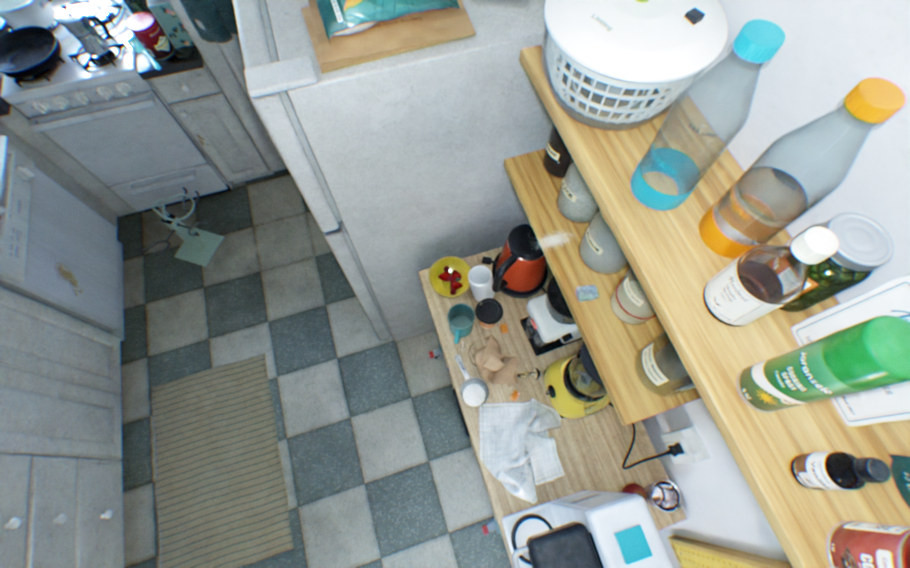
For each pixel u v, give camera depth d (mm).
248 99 2181
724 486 1021
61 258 1949
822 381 445
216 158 2427
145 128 2100
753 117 672
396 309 1912
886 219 536
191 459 2083
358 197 1160
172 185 2452
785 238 662
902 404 479
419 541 1955
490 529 1896
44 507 1550
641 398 869
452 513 2000
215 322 2365
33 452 1574
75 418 1795
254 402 2188
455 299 1447
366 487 2042
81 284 2025
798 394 483
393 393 2216
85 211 2203
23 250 1737
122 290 2422
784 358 496
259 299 2420
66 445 1714
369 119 942
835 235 510
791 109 611
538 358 1368
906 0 459
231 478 2051
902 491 517
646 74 599
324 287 2450
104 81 1856
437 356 2232
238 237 2577
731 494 1003
